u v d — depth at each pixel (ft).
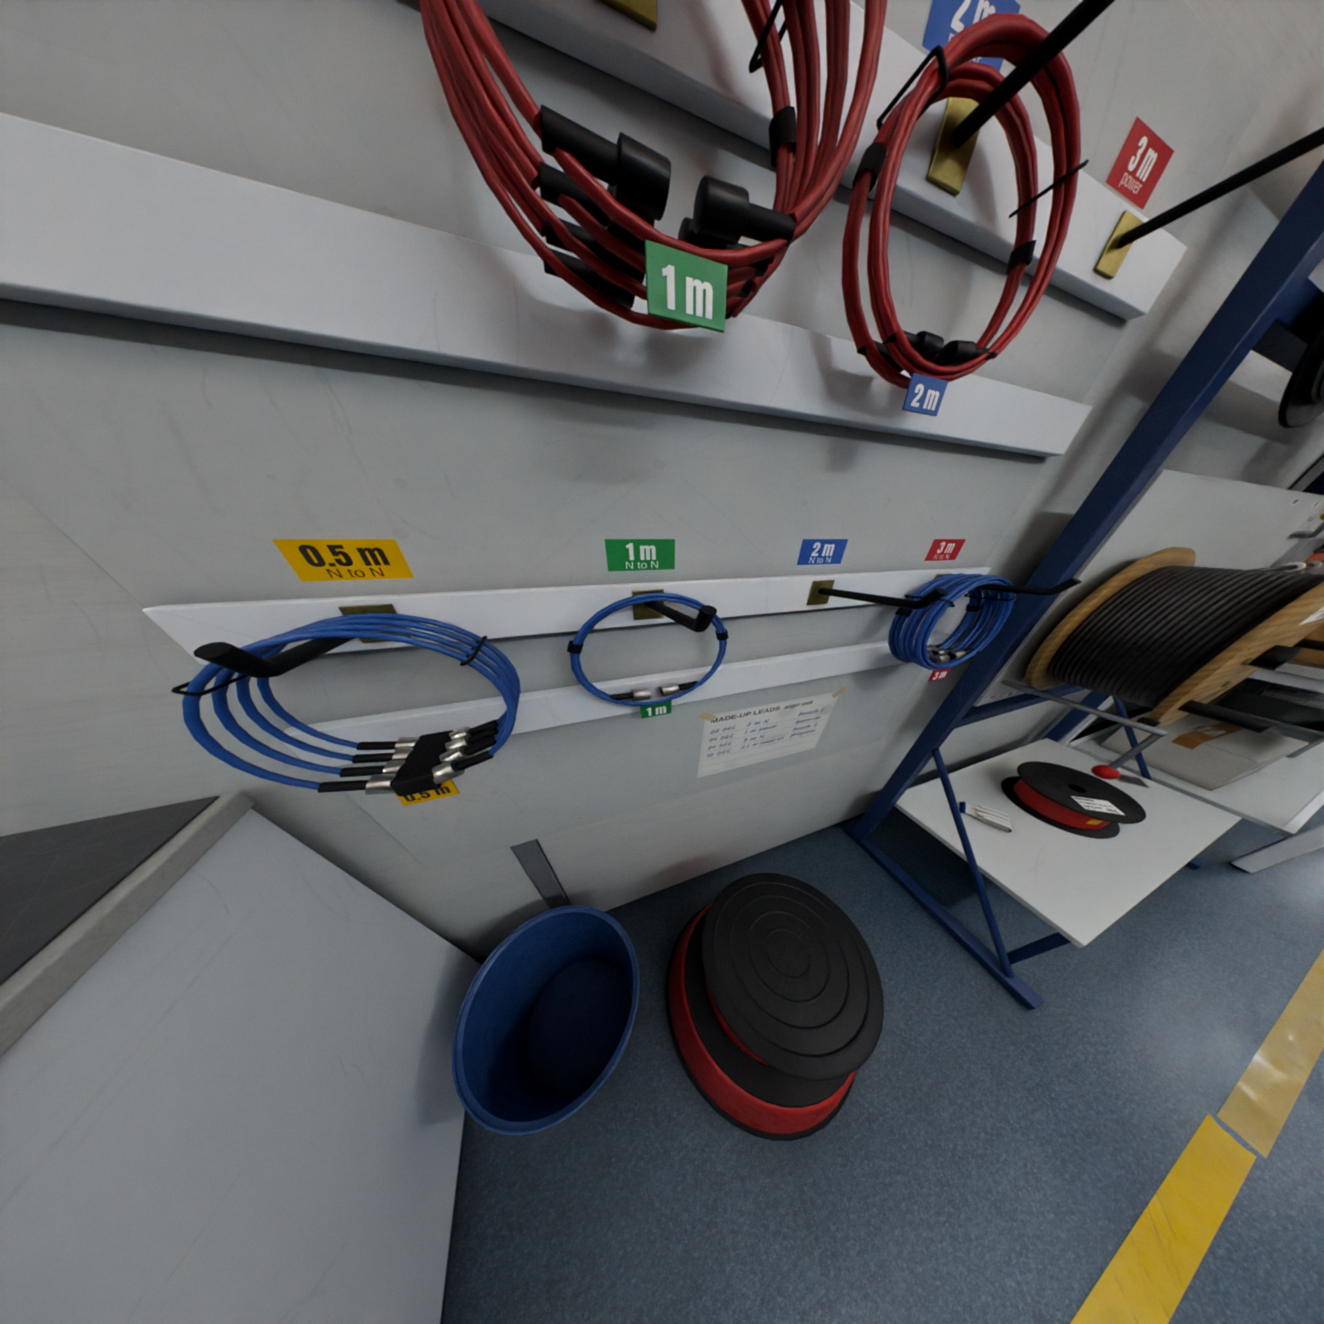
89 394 0.586
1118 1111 1.968
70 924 0.690
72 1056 0.647
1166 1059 2.165
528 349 0.702
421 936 1.811
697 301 0.542
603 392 0.830
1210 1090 2.046
